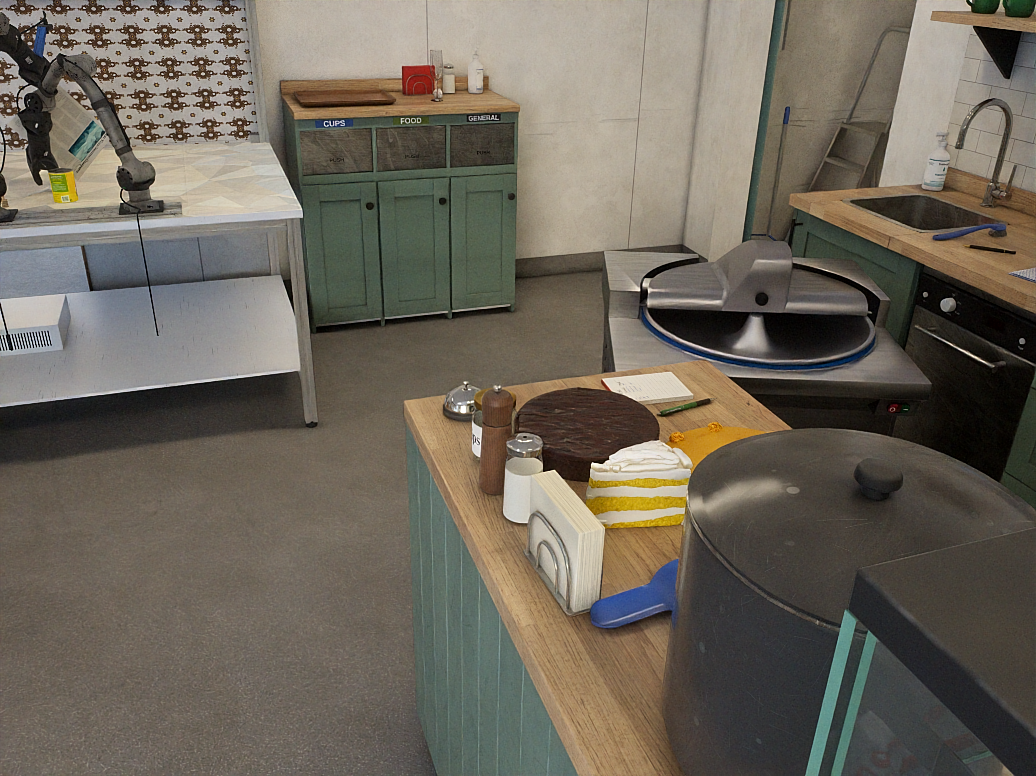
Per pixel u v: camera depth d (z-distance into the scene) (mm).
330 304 4146
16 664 2273
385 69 4240
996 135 3071
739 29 4435
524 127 4593
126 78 3702
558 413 1552
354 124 3842
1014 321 2385
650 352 2308
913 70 3393
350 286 4141
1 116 3611
